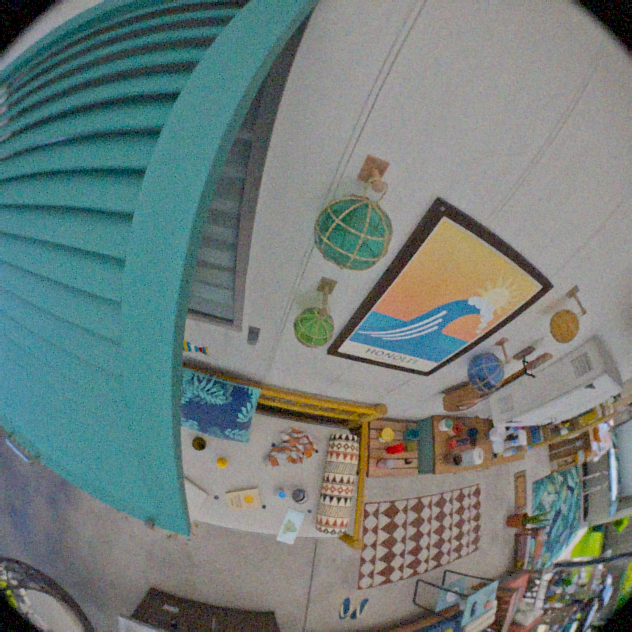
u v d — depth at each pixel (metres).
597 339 0.566
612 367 0.566
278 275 0.569
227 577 0.935
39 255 0.137
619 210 0.193
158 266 0.160
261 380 1.179
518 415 0.900
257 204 0.414
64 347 0.167
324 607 0.919
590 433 1.691
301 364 0.964
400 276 0.511
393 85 0.212
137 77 0.102
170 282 0.165
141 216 0.145
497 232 0.380
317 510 1.040
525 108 0.166
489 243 0.383
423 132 0.266
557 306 0.500
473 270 0.460
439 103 0.219
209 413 1.013
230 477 1.069
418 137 0.275
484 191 0.320
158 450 0.219
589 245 0.308
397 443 1.438
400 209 0.391
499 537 1.473
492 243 0.381
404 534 1.431
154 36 0.073
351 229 0.304
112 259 0.166
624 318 0.433
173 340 0.181
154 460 0.224
